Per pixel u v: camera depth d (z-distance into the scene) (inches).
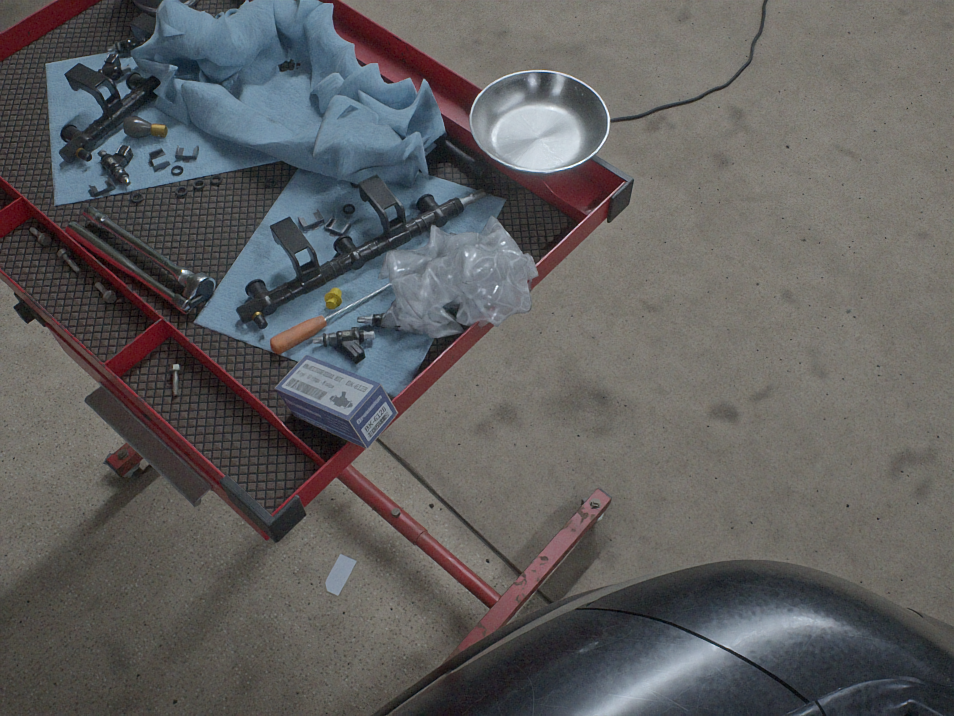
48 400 74.78
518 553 68.32
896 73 93.61
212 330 38.82
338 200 42.29
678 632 34.32
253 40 44.43
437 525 69.42
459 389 75.27
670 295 79.93
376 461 72.06
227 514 69.86
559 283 80.57
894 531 69.16
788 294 79.97
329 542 68.75
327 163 41.42
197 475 37.30
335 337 37.91
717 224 83.85
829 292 80.08
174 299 38.69
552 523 69.49
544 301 79.62
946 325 78.37
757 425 73.62
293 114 44.95
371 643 65.03
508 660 34.96
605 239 82.99
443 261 36.49
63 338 39.16
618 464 71.92
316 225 41.51
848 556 68.19
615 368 76.26
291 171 43.21
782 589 35.41
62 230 39.94
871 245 82.64
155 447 38.23
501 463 71.97
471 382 75.60
